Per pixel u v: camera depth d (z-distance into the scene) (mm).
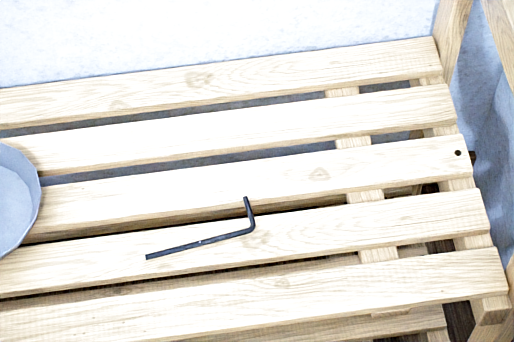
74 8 761
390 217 709
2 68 817
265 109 766
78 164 742
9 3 745
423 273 683
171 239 704
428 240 706
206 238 703
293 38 836
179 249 695
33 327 668
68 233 955
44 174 745
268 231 705
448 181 740
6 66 815
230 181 730
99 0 756
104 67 835
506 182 963
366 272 685
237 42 830
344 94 786
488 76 934
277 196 722
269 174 732
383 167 733
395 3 812
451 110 760
